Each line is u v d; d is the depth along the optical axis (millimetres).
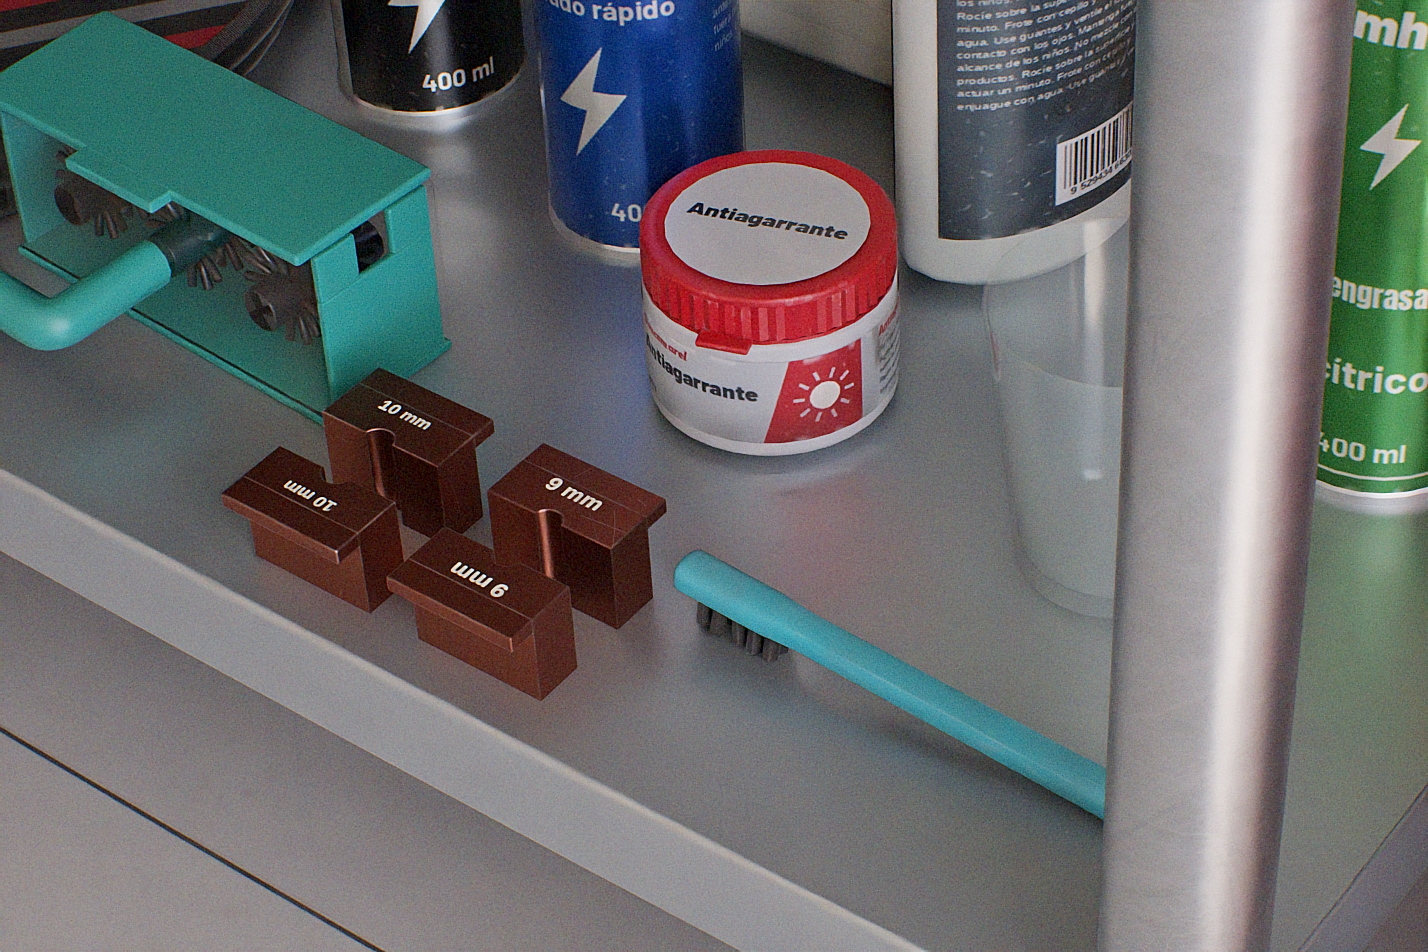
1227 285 628
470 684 906
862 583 930
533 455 932
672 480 968
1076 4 970
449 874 1181
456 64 1103
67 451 991
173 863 1191
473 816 1203
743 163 984
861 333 953
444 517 943
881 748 880
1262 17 589
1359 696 886
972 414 984
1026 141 992
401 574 897
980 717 867
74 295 988
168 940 1162
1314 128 609
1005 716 868
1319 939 826
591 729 891
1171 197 622
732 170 981
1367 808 855
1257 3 588
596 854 892
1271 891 753
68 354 1028
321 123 998
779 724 889
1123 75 1003
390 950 1155
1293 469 663
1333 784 862
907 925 832
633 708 896
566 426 989
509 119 1114
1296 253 626
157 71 1025
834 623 918
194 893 1179
